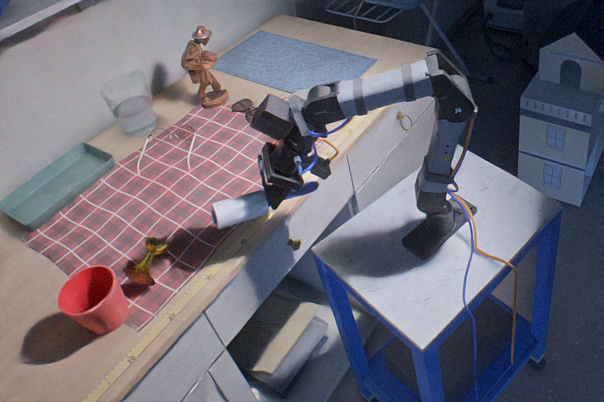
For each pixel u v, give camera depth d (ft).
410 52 5.622
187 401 3.136
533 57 10.219
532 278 6.490
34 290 3.093
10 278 3.156
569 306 6.140
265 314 5.484
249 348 5.146
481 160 4.587
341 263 3.686
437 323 3.292
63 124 4.198
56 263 3.283
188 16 5.257
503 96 9.765
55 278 3.185
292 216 3.893
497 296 6.281
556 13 9.231
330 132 3.250
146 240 3.245
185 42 5.286
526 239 3.859
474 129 8.980
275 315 5.480
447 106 3.208
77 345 2.797
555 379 5.386
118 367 2.702
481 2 10.398
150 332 2.904
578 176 7.205
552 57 7.289
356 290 3.501
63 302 2.753
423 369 3.312
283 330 5.325
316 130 3.190
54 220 3.600
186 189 3.929
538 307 4.822
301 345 5.225
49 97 4.043
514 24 11.434
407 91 3.152
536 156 7.358
